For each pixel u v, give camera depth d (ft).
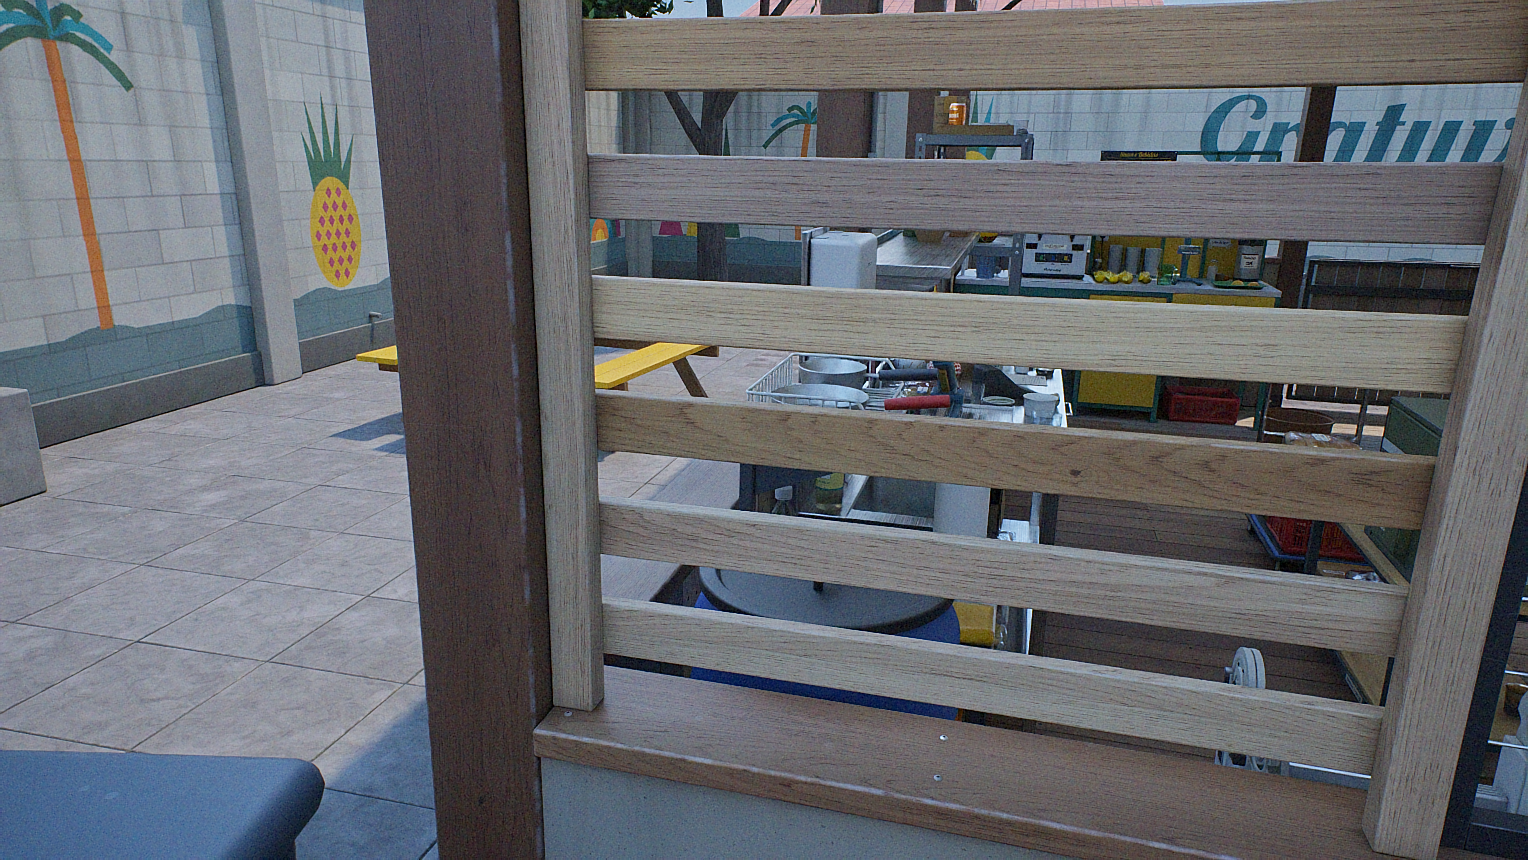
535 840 3.781
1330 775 4.352
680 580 5.055
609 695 3.838
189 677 10.283
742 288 3.258
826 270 6.642
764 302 3.251
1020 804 3.242
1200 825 3.167
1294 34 2.673
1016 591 3.282
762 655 3.603
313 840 7.910
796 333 3.250
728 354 26.957
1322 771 4.357
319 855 7.746
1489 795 4.214
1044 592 3.258
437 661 3.681
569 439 3.438
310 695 9.953
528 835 3.783
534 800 3.733
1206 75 2.750
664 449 3.489
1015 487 3.191
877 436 3.269
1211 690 3.202
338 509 15.013
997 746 3.553
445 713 3.735
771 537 3.469
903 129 38.379
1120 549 13.938
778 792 3.395
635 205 3.281
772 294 3.236
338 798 8.409
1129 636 11.439
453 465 3.436
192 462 17.123
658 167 3.226
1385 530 8.918
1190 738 3.258
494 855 3.854
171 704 9.793
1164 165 2.834
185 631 11.243
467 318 3.269
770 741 3.556
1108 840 3.115
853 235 6.971
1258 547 14.111
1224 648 11.195
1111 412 21.418
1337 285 21.164
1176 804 3.264
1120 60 2.794
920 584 3.366
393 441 18.489
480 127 3.080
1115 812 3.216
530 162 3.207
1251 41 2.702
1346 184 2.731
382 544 13.712
